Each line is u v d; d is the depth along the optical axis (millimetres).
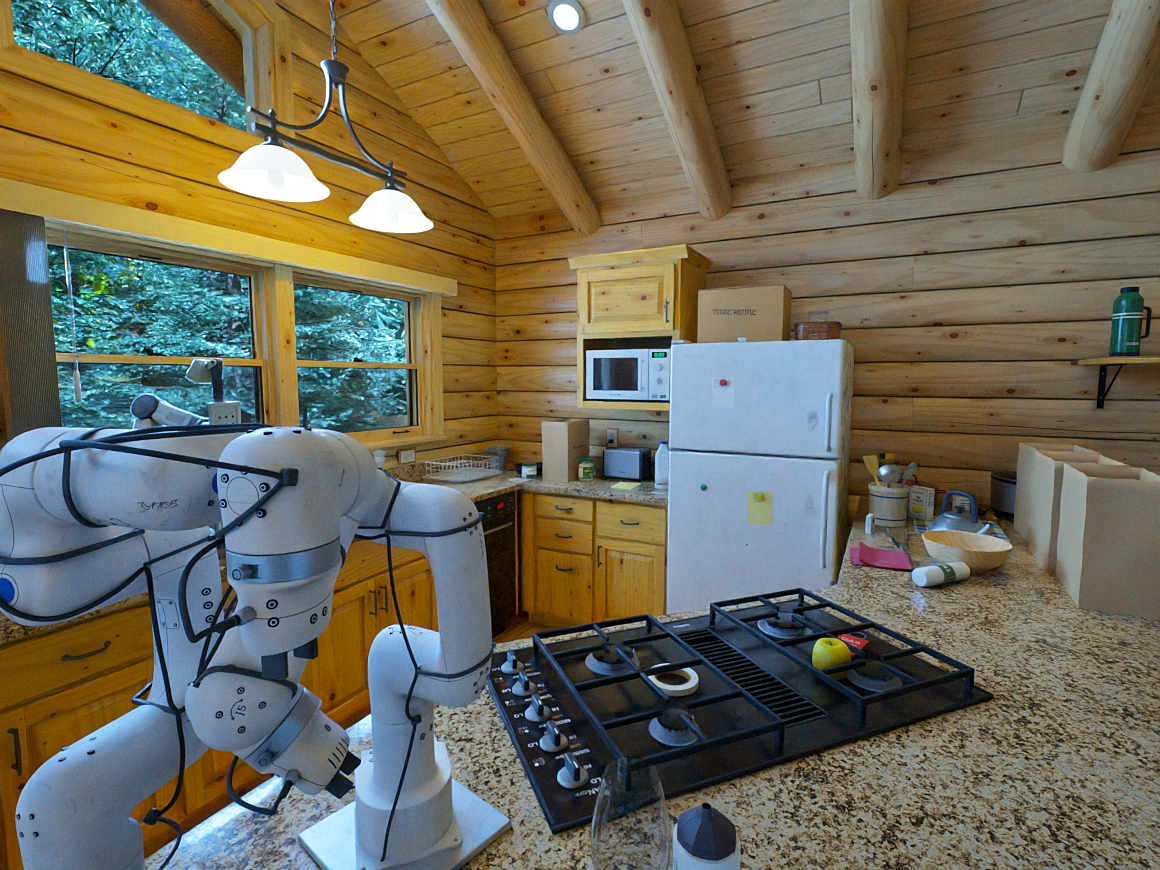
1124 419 2576
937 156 2827
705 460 2701
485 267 4030
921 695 1117
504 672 1198
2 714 1453
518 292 4061
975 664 1254
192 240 2214
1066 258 2625
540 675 1190
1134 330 2390
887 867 734
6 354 1803
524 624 3588
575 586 3328
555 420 3627
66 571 466
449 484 3355
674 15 2390
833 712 1060
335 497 438
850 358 2774
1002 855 753
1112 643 1355
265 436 408
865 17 2180
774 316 2665
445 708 1085
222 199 2443
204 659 545
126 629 1679
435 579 655
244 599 407
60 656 1546
